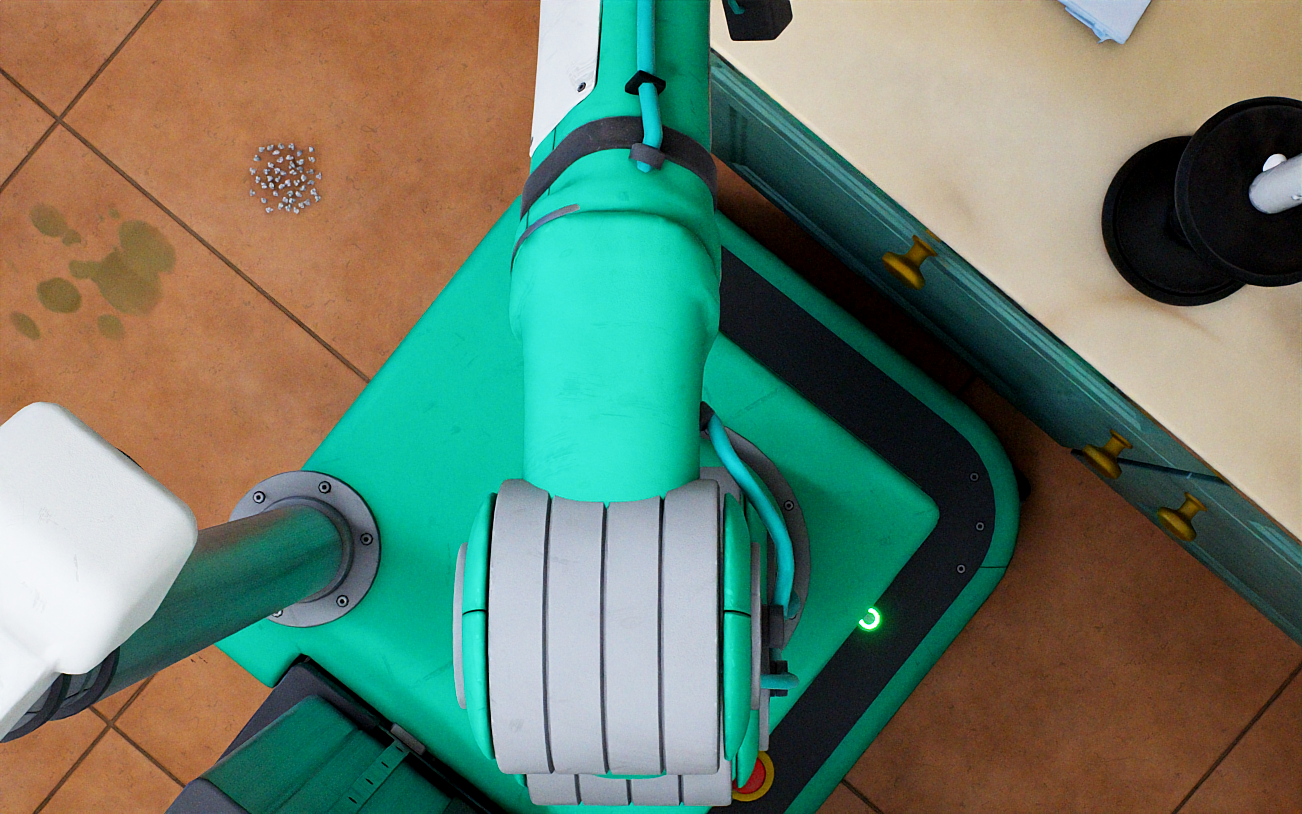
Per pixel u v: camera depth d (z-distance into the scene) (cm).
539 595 87.3
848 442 149.3
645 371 91.3
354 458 150.0
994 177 154.3
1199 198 129.4
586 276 92.1
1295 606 208.7
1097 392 169.7
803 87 154.6
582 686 87.3
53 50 246.7
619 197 93.6
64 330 247.0
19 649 78.9
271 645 150.2
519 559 87.8
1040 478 244.0
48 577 77.8
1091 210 154.1
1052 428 224.3
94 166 246.7
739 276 218.5
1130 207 152.7
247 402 246.5
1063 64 154.1
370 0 245.8
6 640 78.9
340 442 150.1
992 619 244.3
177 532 80.6
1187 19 153.8
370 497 150.0
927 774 244.6
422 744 149.8
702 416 94.0
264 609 125.5
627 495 89.7
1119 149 154.0
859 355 218.2
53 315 247.0
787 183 212.4
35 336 247.0
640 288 91.9
